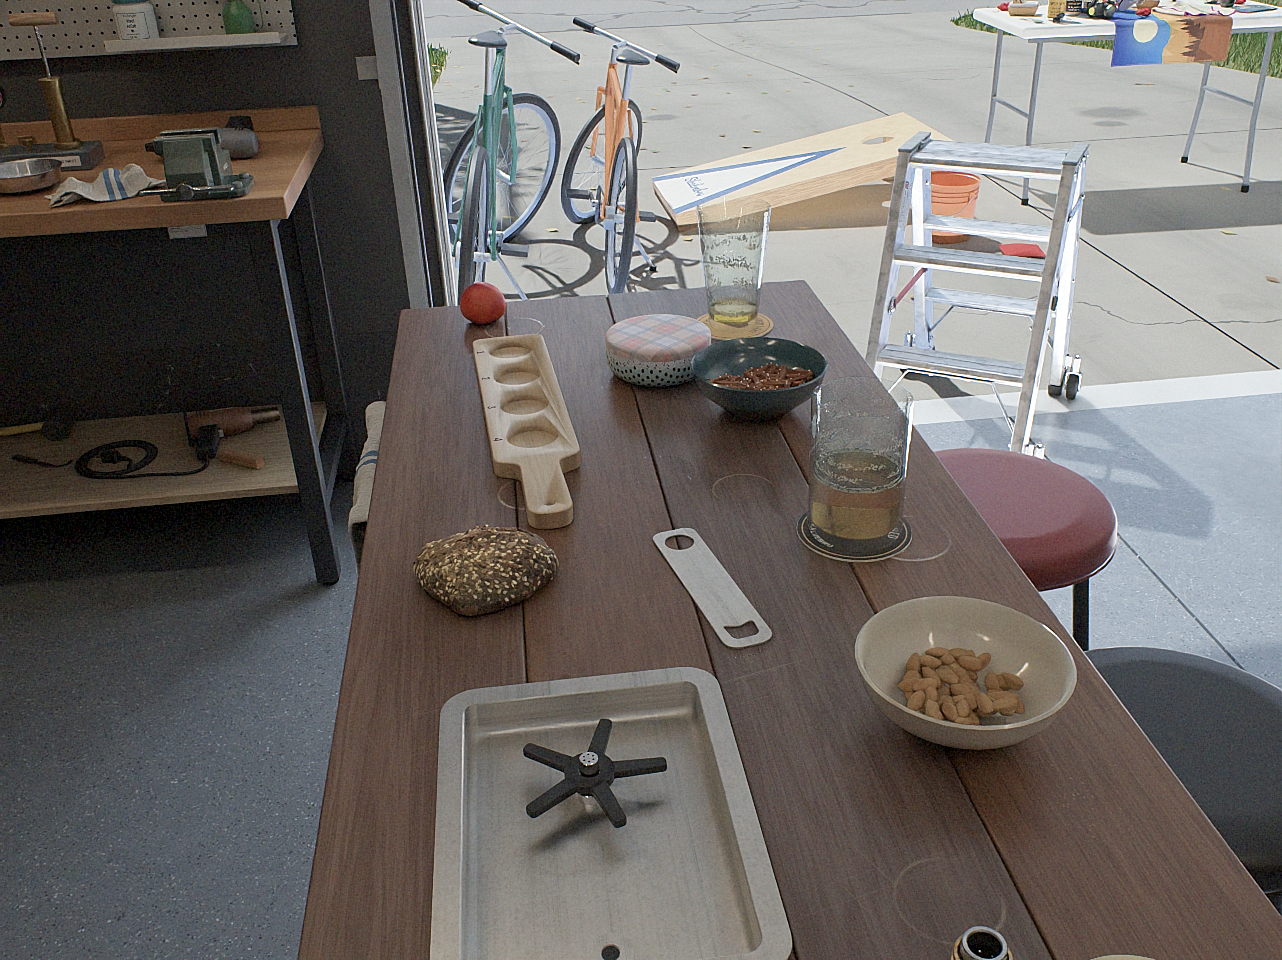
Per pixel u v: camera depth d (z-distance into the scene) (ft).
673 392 4.236
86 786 6.900
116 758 7.105
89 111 8.652
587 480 3.678
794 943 2.129
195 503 9.850
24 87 8.519
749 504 3.515
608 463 3.773
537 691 2.765
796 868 2.278
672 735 2.751
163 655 8.001
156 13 8.330
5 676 7.851
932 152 9.560
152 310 9.414
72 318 9.361
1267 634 7.817
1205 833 2.323
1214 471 9.778
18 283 9.177
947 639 2.764
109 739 7.259
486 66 11.875
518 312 5.003
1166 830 2.333
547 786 2.616
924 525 3.378
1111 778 2.464
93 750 7.175
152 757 7.103
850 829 2.362
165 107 8.706
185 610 8.467
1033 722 2.373
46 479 8.773
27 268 9.131
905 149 9.460
